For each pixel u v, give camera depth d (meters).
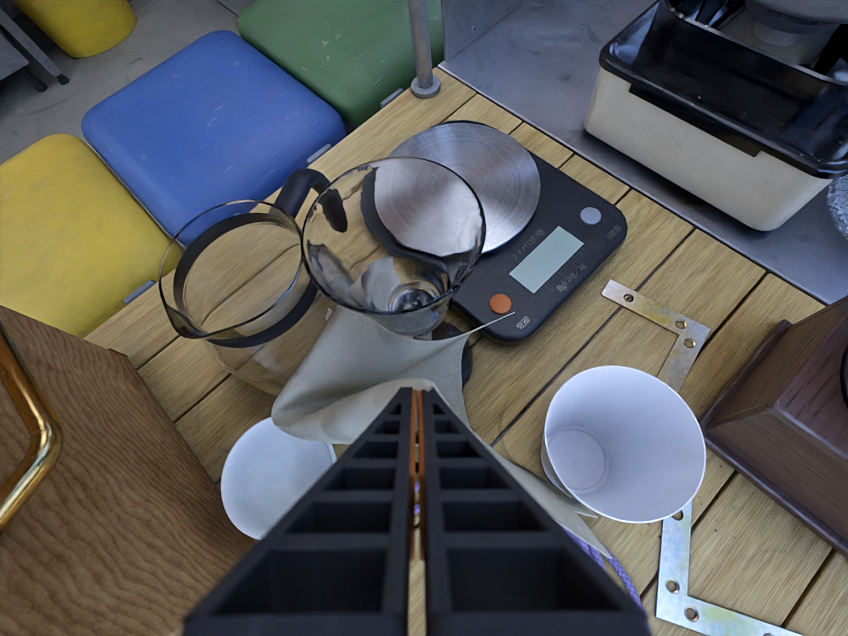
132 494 0.224
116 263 0.629
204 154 0.693
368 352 0.237
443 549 0.065
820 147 0.285
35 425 0.153
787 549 0.263
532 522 0.075
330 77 0.746
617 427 0.269
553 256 0.331
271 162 0.685
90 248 0.640
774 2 0.265
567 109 0.416
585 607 0.062
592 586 0.060
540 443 0.300
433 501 0.077
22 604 0.138
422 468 0.091
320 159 0.422
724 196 0.337
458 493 0.080
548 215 0.347
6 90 1.715
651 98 0.323
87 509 0.191
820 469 0.226
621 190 0.374
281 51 0.793
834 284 0.323
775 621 0.250
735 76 0.298
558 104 0.419
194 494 0.274
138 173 0.699
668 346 0.317
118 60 1.725
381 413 0.118
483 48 0.460
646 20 0.345
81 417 0.239
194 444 0.323
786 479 0.255
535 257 0.332
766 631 0.247
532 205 0.341
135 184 0.699
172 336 0.361
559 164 0.391
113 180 0.718
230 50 0.791
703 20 0.325
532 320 0.313
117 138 0.729
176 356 0.353
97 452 0.227
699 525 0.272
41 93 1.689
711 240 0.347
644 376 0.214
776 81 0.283
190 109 0.737
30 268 0.636
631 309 0.329
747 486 0.278
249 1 1.796
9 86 1.723
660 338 0.320
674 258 0.344
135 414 0.292
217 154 0.690
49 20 1.609
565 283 0.321
